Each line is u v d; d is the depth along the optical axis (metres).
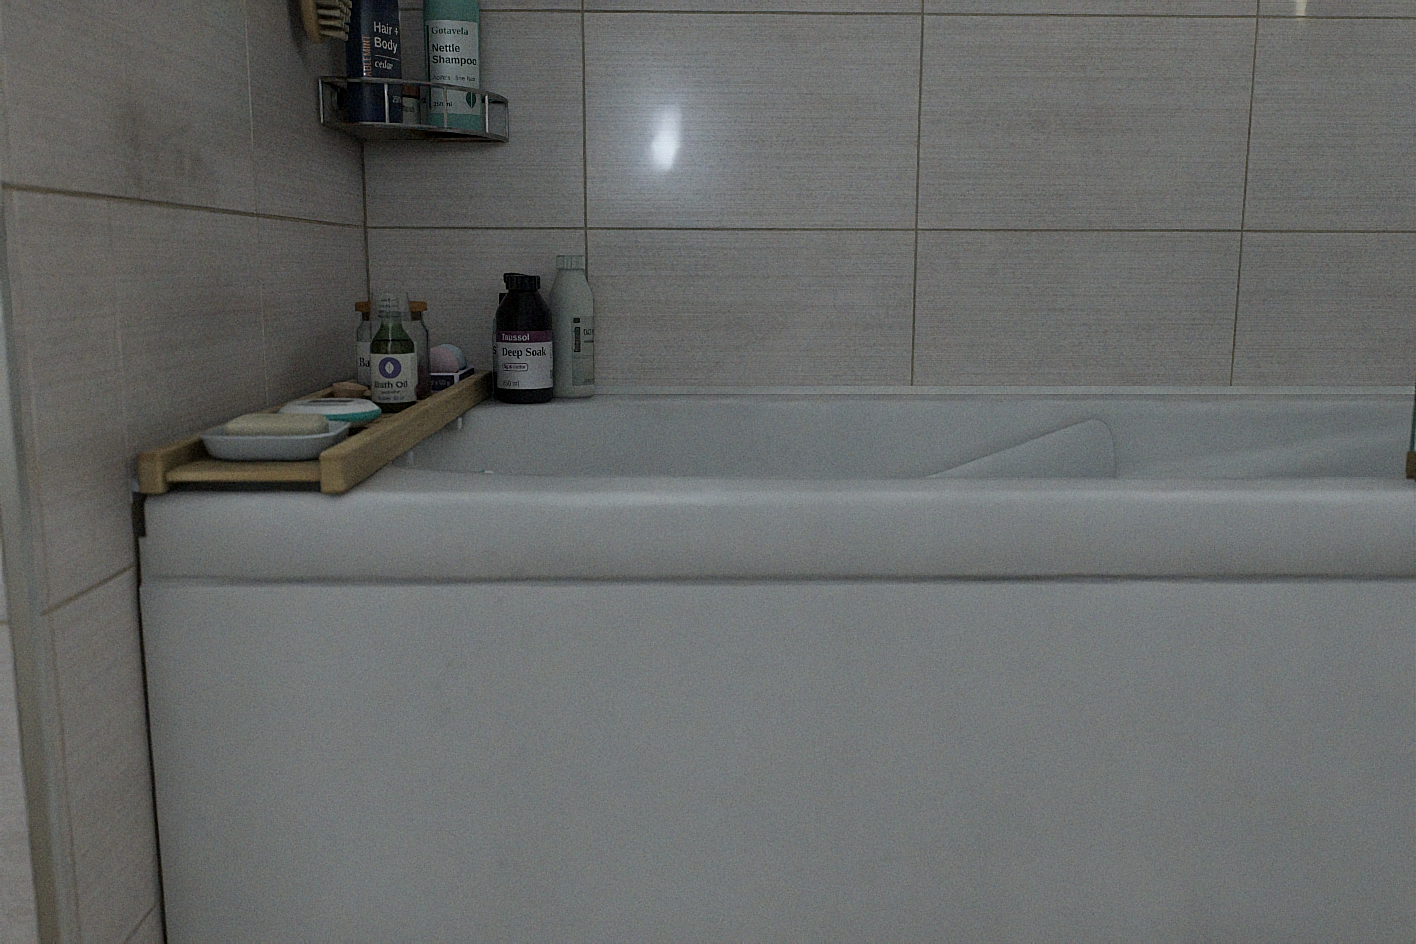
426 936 0.896
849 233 1.476
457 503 0.841
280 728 0.866
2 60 0.685
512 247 1.468
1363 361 1.517
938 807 0.889
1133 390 1.511
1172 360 1.511
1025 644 0.870
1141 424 1.422
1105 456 1.380
